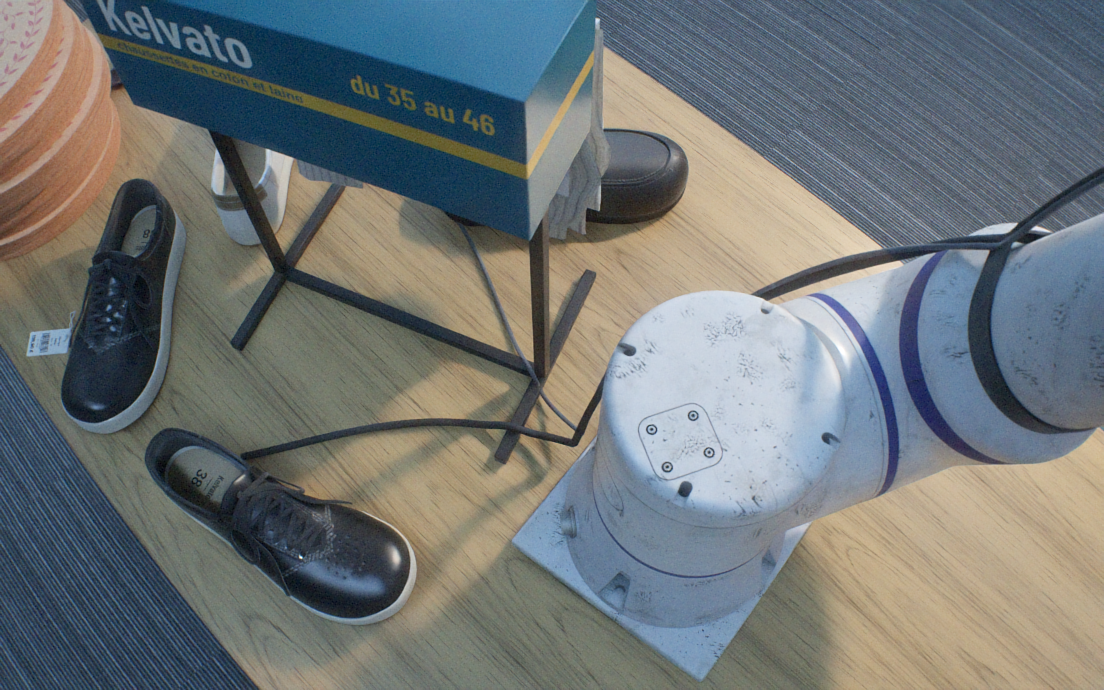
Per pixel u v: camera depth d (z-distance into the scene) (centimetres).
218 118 62.7
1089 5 228.8
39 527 166.7
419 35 50.3
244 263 98.0
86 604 160.3
